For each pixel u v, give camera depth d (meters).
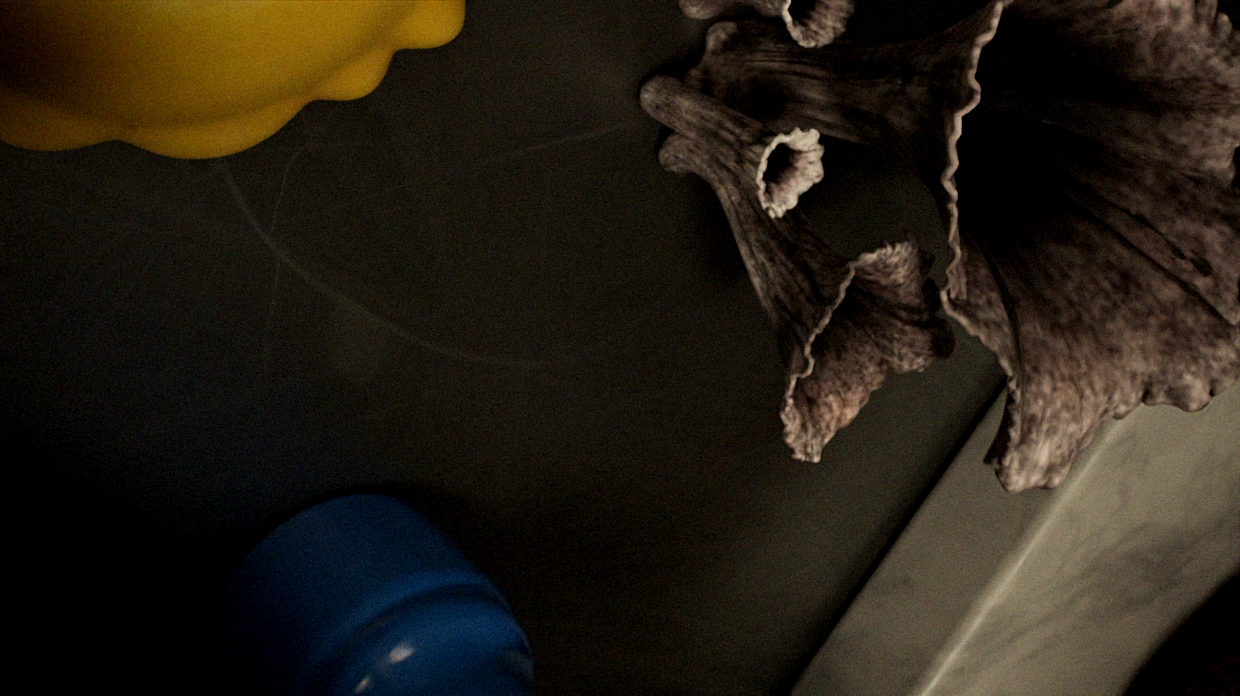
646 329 0.401
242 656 0.363
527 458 0.399
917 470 0.468
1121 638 0.489
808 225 0.357
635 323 0.399
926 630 0.460
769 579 0.457
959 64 0.310
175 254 0.335
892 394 0.451
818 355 0.356
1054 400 0.326
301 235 0.347
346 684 0.348
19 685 0.347
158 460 0.351
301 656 0.352
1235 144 0.339
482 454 0.392
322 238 0.349
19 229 0.317
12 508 0.340
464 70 0.350
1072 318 0.334
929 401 0.460
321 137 0.340
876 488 0.463
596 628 0.432
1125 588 0.480
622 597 0.433
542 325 0.386
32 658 0.356
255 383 0.355
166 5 0.257
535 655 0.426
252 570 0.366
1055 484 0.333
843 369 0.354
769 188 0.347
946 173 0.295
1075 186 0.343
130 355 0.339
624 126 0.375
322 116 0.338
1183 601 0.497
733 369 0.420
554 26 0.356
